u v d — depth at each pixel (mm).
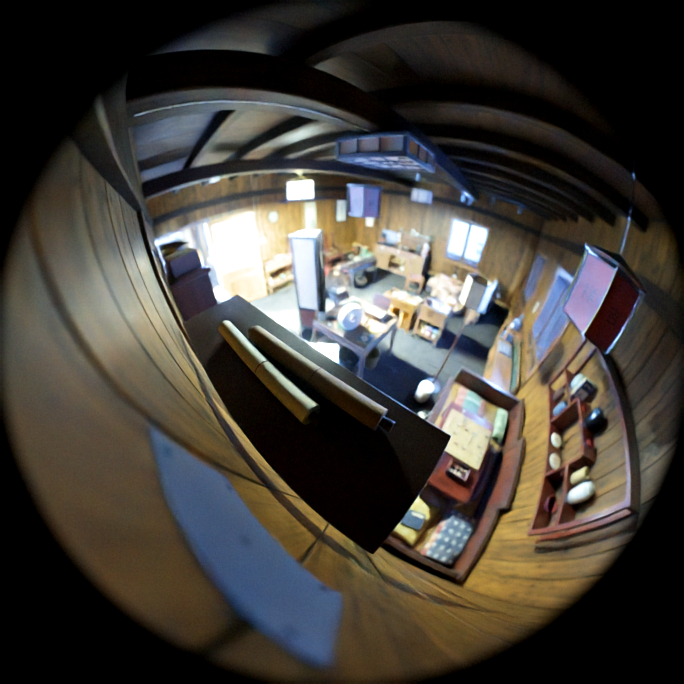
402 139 584
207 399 421
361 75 316
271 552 81
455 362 3072
